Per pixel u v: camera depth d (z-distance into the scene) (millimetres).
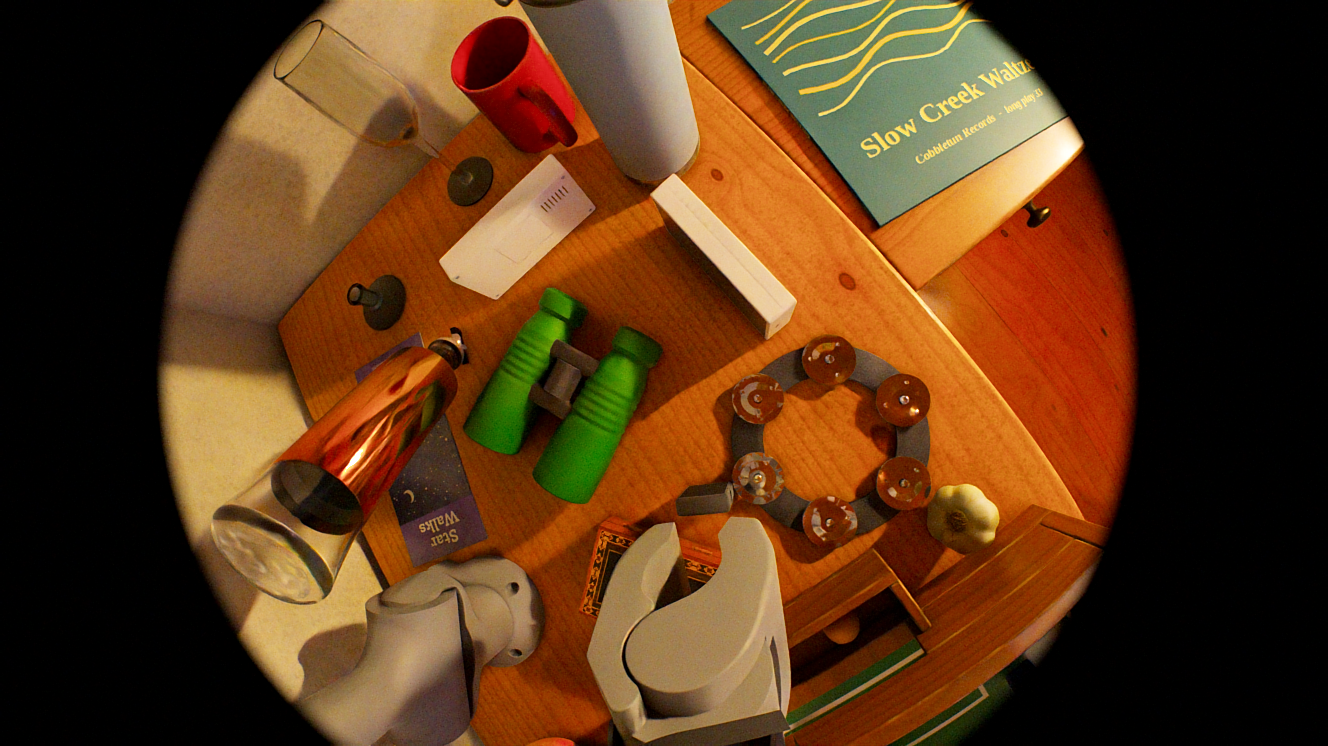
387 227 466
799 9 414
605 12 202
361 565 427
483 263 361
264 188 374
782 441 340
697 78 389
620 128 297
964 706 253
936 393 315
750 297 288
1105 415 848
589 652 155
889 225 381
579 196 370
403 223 460
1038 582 208
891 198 376
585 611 333
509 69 395
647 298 380
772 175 362
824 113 398
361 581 414
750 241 362
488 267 370
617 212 395
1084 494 845
